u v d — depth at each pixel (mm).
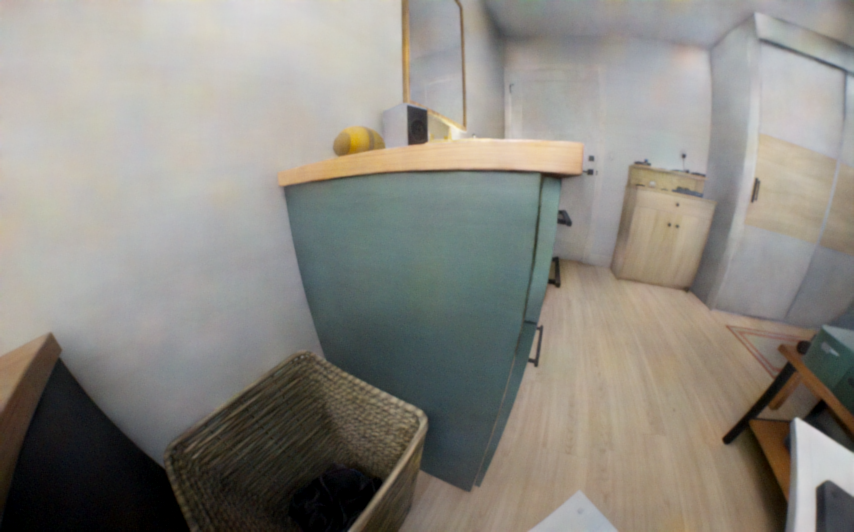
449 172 242
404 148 243
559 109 1837
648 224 1520
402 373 416
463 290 287
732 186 956
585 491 455
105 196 144
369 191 303
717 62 782
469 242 261
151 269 220
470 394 349
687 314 1194
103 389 141
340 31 404
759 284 881
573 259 2300
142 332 208
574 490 468
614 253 2002
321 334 526
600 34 1299
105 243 154
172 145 213
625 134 1606
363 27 455
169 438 223
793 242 626
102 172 133
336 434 535
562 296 1619
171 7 119
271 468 360
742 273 966
